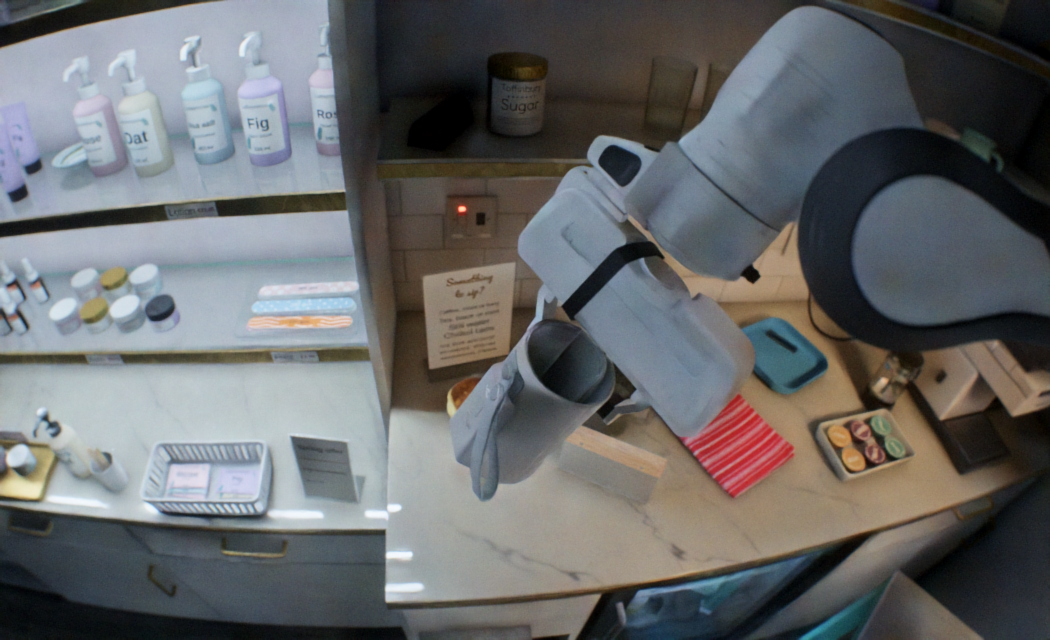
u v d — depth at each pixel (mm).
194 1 453
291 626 1360
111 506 832
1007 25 777
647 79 842
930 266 179
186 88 618
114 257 900
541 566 718
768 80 268
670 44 804
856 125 263
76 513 804
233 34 687
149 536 892
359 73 607
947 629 636
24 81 637
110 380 1057
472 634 780
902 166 182
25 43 598
